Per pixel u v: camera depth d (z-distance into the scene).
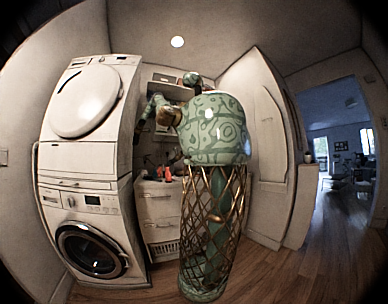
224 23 0.529
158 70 1.262
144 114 0.605
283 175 0.691
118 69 0.388
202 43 0.888
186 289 0.294
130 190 0.714
